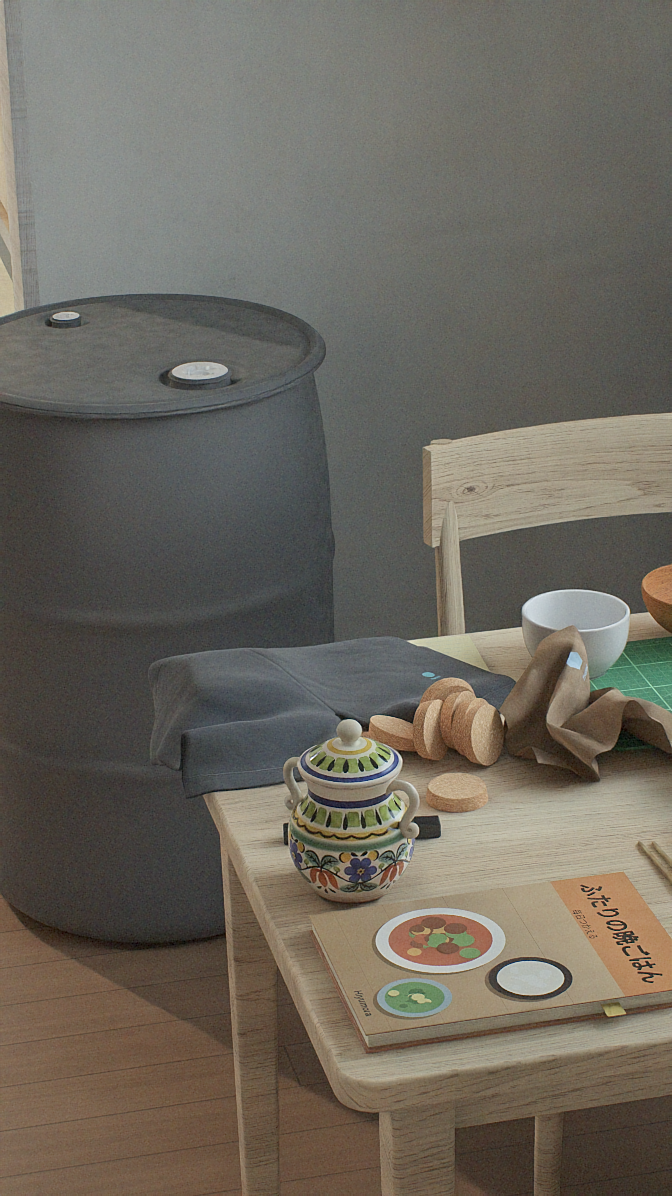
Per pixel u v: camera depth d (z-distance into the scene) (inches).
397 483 156.22
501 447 118.94
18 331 138.89
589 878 86.57
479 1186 119.81
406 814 85.66
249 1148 108.56
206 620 131.89
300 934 85.00
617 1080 81.80
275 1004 106.33
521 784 94.09
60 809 136.28
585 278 154.32
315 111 147.11
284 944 84.46
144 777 134.36
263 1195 109.57
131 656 132.06
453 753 96.40
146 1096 126.86
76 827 136.29
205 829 136.17
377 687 100.20
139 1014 133.47
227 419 129.78
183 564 130.65
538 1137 112.44
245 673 99.70
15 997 135.17
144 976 136.75
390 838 85.58
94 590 130.94
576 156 151.53
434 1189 81.03
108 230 146.83
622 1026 79.72
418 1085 77.58
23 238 145.58
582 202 152.60
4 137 147.12
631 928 83.63
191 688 99.24
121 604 131.04
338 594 157.91
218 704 98.14
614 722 93.49
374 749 85.78
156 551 130.16
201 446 129.39
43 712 134.56
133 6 142.76
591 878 86.57
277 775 94.72
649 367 157.27
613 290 154.99
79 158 145.03
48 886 138.55
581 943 82.87
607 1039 79.10
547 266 153.51
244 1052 106.79
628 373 157.09
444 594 119.49
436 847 90.03
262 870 88.84
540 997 80.07
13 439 130.43
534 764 95.47
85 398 129.03
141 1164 121.87
